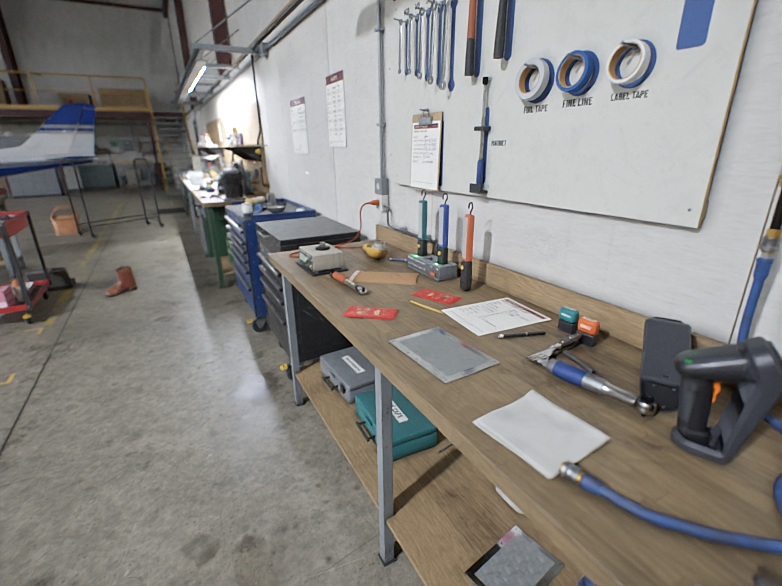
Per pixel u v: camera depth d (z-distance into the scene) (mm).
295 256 2050
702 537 569
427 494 1518
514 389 930
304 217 3195
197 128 10598
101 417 2333
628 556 553
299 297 2438
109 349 3121
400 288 1593
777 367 625
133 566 1500
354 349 2379
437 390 931
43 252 6086
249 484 1856
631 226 1088
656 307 1067
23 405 2452
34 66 14588
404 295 1518
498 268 1537
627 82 978
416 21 1710
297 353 2308
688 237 972
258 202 3731
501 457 730
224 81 6052
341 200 2849
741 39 806
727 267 914
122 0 14928
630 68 998
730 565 539
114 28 15312
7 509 1745
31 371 2827
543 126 1248
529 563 1260
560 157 1215
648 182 1008
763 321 874
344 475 1899
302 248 1885
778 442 756
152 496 1799
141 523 1671
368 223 2527
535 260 1400
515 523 1398
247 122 5035
